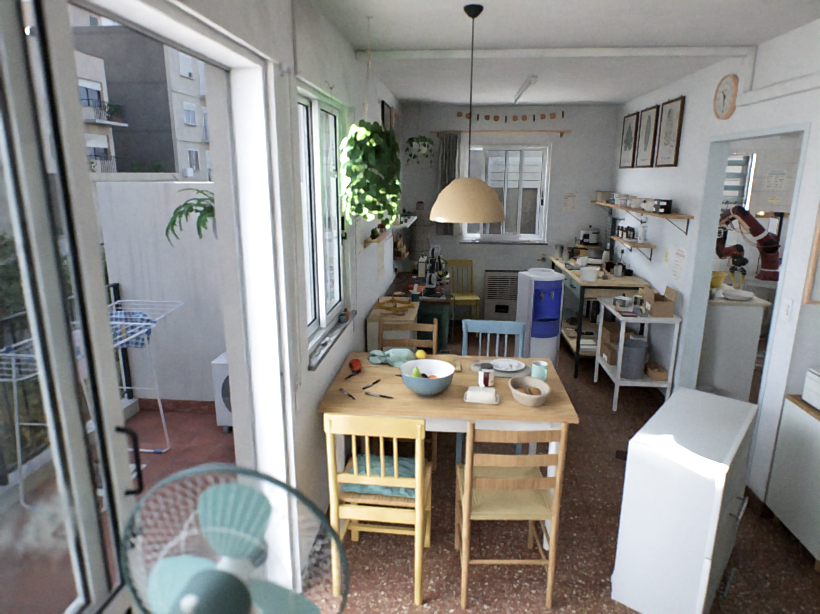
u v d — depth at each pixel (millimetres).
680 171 4071
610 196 5413
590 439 3740
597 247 5770
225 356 3808
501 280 6153
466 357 3169
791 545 2671
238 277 2032
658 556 2161
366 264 3845
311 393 2448
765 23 2607
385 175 2610
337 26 2712
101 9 1172
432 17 2548
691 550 2069
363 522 2837
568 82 4322
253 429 2179
